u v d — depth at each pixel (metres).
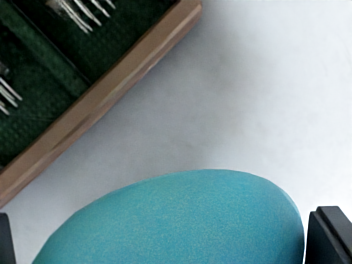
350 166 0.207
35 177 0.192
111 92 0.171
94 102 0.171
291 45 0.194
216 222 0.124
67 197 0.199
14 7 0.170
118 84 0.170
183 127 0.197
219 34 0.190
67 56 0.180
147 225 0.121
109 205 0.127
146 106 0.194
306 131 0.202
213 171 0.139
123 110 0.193
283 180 0.205
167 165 0.199
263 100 0.197
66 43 0.179
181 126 0.196
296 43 0.194
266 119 0.199
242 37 0.191
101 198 0.135
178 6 0.167
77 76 0.176
